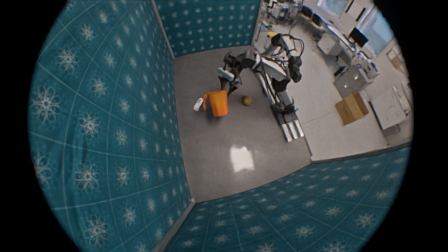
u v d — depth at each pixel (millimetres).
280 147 823
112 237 111
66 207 61
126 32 319
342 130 1598
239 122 900
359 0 970
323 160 634
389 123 1261
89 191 119
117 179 204
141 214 229
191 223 388
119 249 106
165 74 810
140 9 420
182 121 901
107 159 194
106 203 145
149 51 549
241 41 1206
